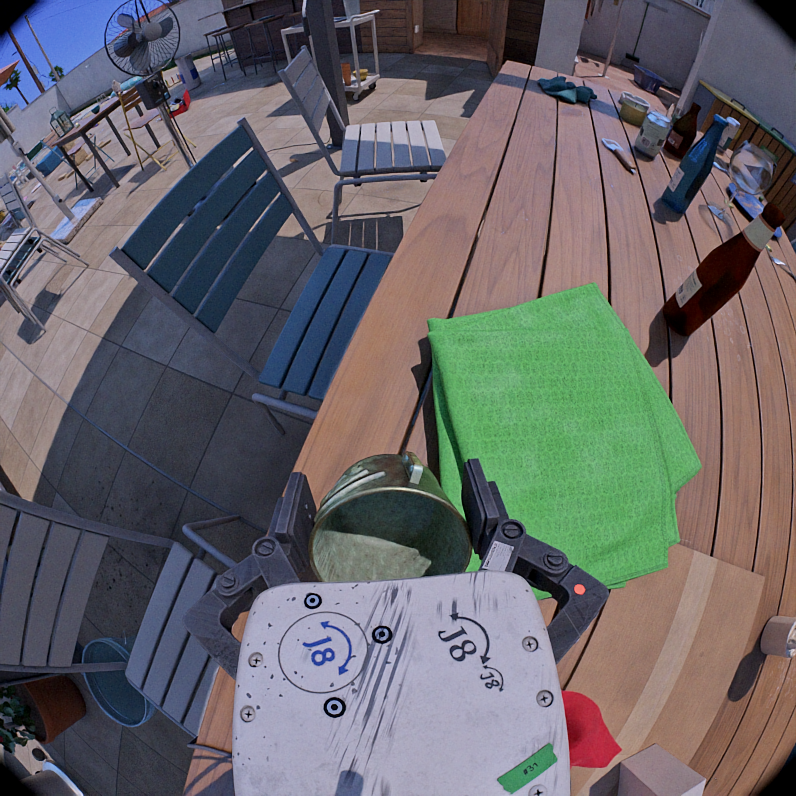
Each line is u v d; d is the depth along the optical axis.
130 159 2.260
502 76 0.729
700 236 0.446
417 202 1.533
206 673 0.480
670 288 0.397
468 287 0.402
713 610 0.234
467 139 0.546
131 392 1.231
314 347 0.728
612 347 0.311
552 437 0.284
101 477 1.094
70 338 1.396
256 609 0.095
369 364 0.370
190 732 0.432
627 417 0.283
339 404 0.355
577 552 0.244
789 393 0.322
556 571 0.112
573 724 0.202
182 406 1.191
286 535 0.130
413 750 0.054
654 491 0.258
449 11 2.983
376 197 1.563
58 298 1.553
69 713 0.571
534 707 0.062
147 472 1.098
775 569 0.235
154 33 0.635
